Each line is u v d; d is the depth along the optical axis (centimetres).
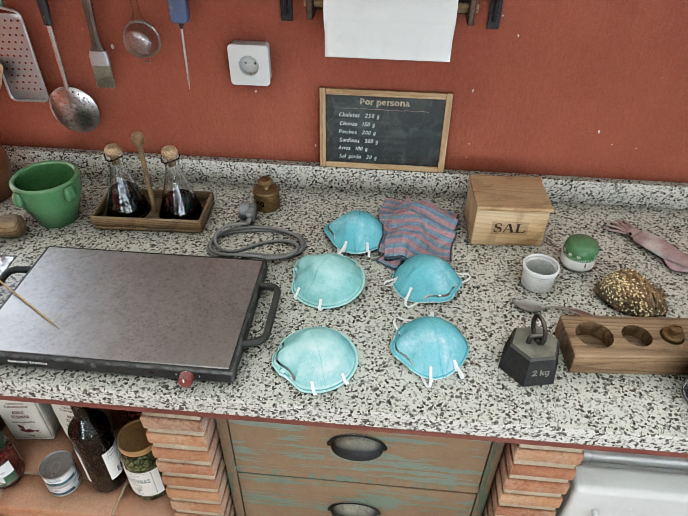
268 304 102.6
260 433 101.0
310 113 122.9
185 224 116.9
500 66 113.0
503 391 88.4
